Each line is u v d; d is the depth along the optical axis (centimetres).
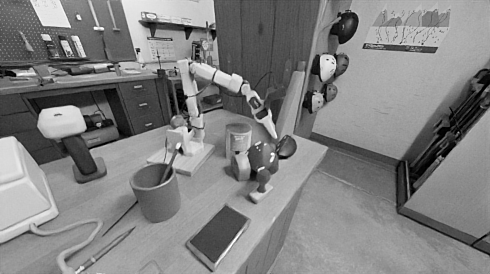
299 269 111.1
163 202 30.5
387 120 202.7
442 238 135.0
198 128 48.7
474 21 140.7
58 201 36.0
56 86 146.2
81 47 183.6
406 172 186.9
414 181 172.2
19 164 27.9
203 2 277.5
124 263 26.8
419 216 142.8
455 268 116.5
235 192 40.7
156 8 231.0
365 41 187.1
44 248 28.1
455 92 161.8
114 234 30.6
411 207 143.9
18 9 150.1
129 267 26.4
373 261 117.7
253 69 66.6
